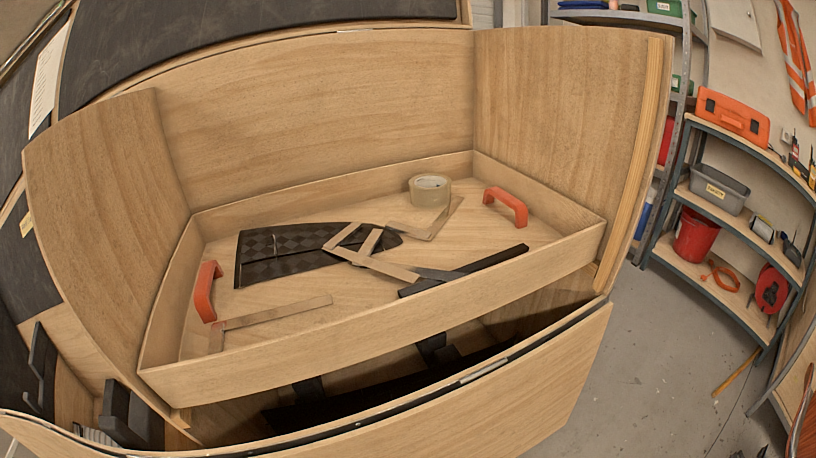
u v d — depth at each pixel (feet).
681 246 4.050
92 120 0.661
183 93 1.450
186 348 1.136
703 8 2.545
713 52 2.915
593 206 1.592
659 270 4.627
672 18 2.649
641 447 2.180
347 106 2.008
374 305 1.417
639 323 3.703
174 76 1.362
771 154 1.973
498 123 2.197
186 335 1.205
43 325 1.084
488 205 2.230
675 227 4.816
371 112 2.104
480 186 2.525
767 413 1.326
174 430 1.430
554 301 2.118
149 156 1.269
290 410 1.826
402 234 1.940
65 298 0.429
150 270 1.111
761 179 2.807
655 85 0.974
